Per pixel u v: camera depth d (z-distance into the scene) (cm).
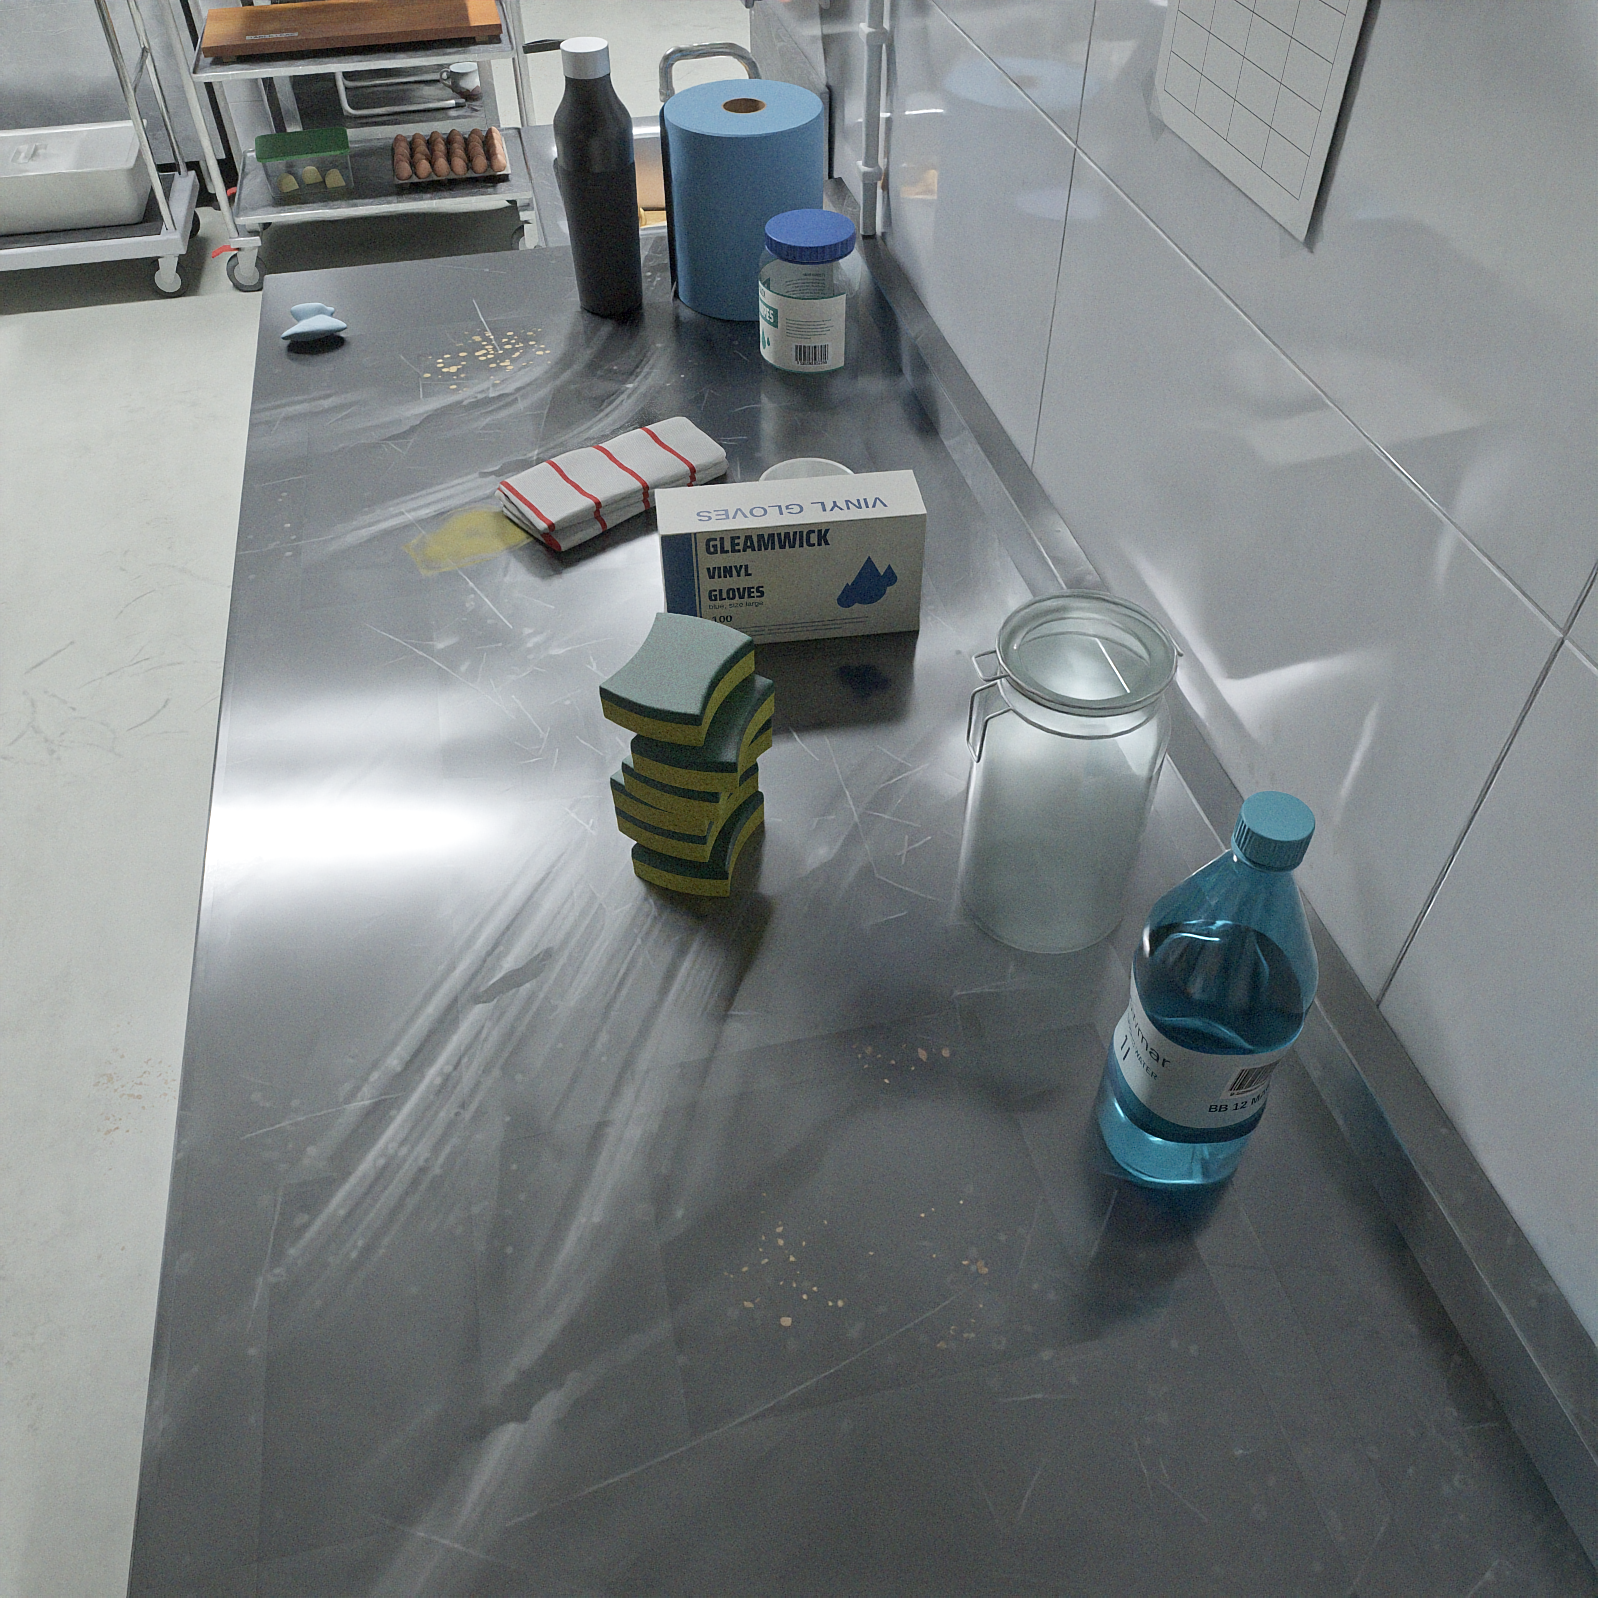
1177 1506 65.8
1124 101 93.4
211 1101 81.9
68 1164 176.5
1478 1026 71.7
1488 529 64.7
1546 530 61.0
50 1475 149.8
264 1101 81.8
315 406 139.6
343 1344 71.5
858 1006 86.6
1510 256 60.4
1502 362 62.0
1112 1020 85.8
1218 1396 69.4
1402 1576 63.6
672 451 127.5
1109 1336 71.6
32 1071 186.5
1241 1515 65.5
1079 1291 73.4
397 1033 85.3
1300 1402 69.2
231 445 300.4
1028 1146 79.5
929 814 98.5
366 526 124.4
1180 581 97.0
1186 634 97.5
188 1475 66.9
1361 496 74.2
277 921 91.7
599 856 95.7
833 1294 73.3
